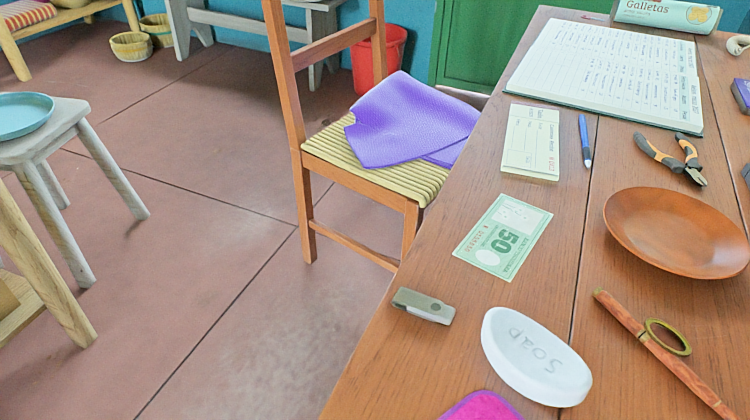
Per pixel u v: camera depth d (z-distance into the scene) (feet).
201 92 7.672
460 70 7.764
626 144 2.152
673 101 2.396
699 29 3.245
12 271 4.648
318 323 4.274
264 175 5.979
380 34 4.329
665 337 1.350
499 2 6.891
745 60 2.962
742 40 3.137
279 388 3.784
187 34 8.564
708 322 1.395
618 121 2.315
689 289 1.491
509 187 1.878
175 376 3.839
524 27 6.960
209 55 8.825
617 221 1.687
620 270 1.546
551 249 1.614
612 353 1.304
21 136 3.848
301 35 7.759
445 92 7.911
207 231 5.161
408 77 4.348
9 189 5.626
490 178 1.921
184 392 3.736
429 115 4.156
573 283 1.498
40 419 3.543
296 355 4.017
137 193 5.633
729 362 1.293
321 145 3.882
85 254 4.850
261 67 8.478
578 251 1.610
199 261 4.818
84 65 8.339
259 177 5.944
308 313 4.356
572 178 1.937
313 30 7.241
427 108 4.202
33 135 3.864
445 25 7.345
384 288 4.610
